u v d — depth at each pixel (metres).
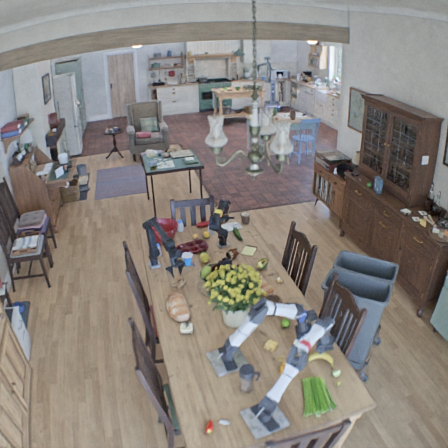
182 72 11.305
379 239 4.143
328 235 5.035
